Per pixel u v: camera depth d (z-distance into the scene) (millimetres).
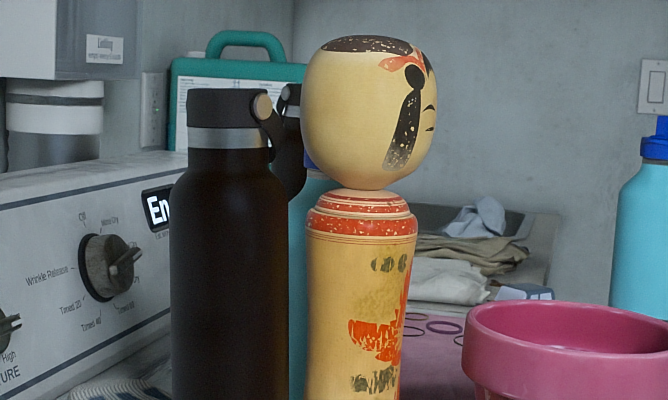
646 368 597
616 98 2196
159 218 1103
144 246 1055
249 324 614
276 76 1559
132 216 1045
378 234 631
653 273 1069
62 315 877
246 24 2021
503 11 2229
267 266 617
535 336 728
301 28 2338
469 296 1283
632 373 595
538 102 2235
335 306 643
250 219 607
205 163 614
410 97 619
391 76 614
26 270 841
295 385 751
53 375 845
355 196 642
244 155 614
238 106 609
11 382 787
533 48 2224
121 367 947
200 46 1795
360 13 2302
